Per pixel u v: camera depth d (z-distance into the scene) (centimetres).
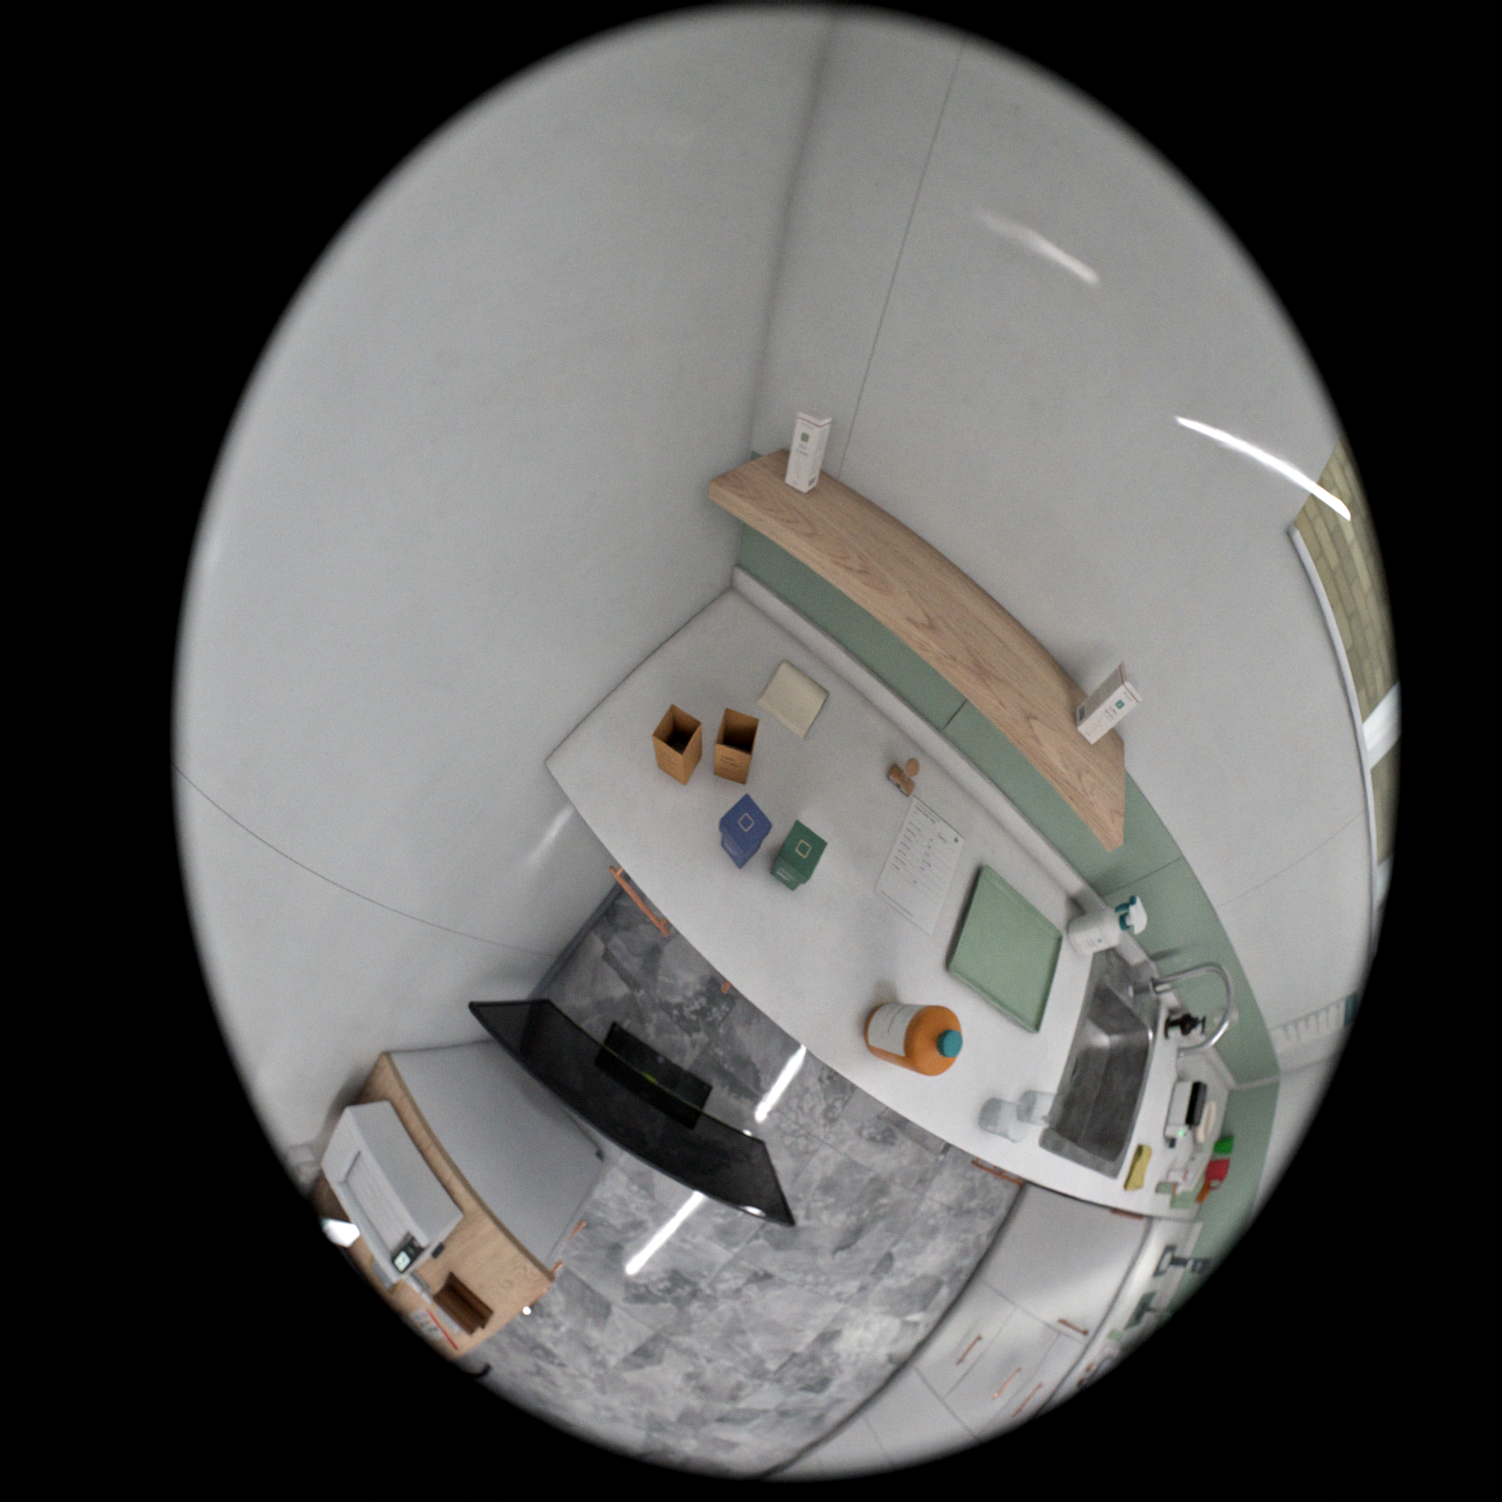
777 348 49.2
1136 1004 62.0
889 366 42.0
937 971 61.9
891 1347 51.0
